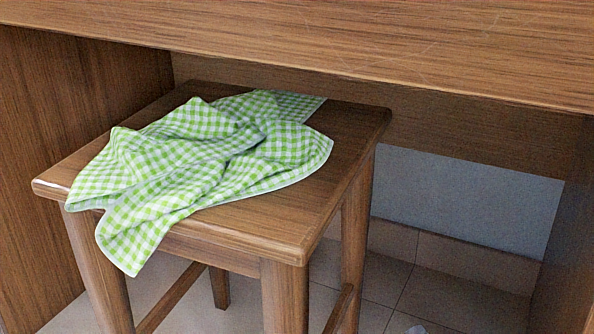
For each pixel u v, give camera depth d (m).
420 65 0.312
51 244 0.933
